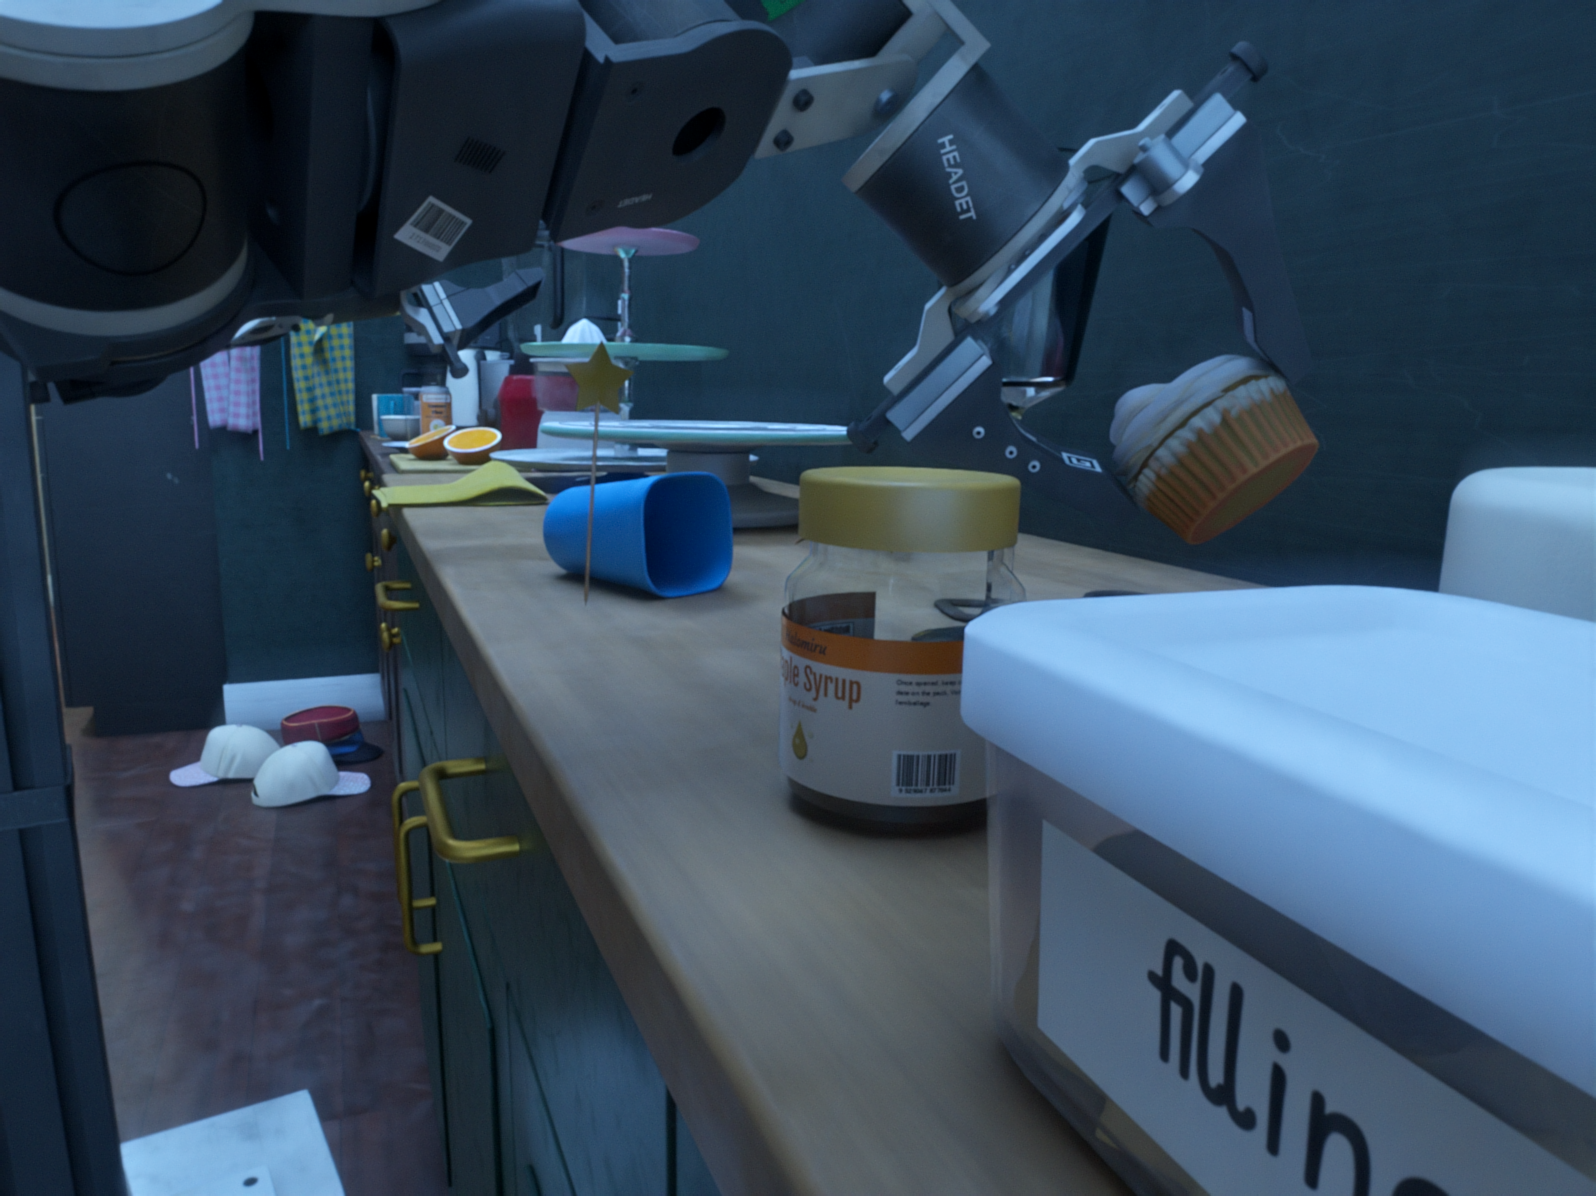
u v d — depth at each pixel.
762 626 0.483
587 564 0.511
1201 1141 0.119
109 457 2.750
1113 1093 0.135
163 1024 1.572
